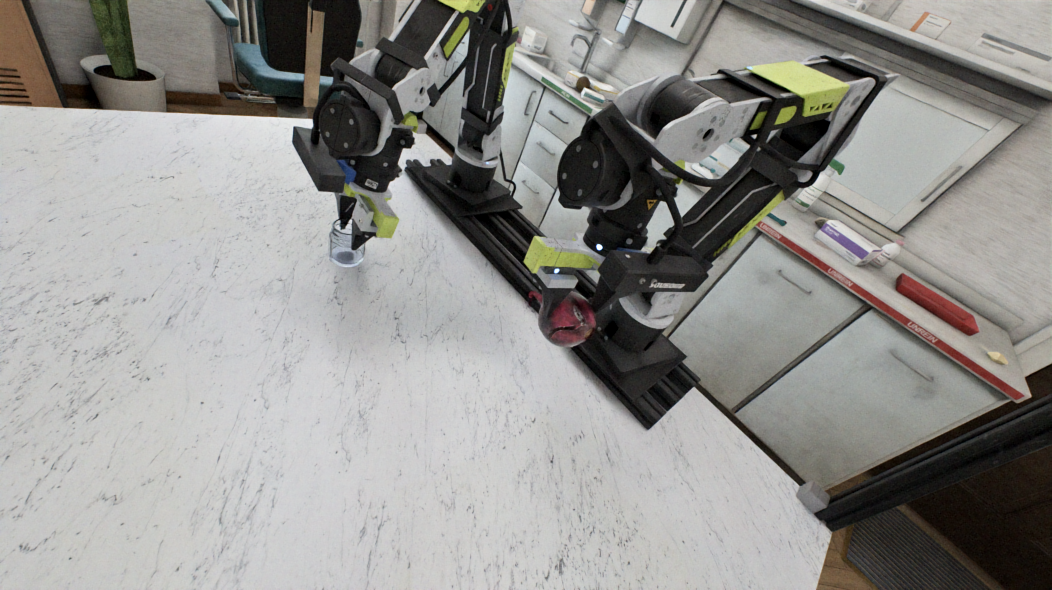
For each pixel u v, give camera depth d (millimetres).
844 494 569
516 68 2242
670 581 448
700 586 456
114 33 1806
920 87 1577
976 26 1460
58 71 1976
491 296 697
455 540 405
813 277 1493
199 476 371
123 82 1858
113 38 1817
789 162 423
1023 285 1534
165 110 2092
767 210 506
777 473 624
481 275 730
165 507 347
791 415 1670
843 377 1506
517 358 613
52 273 462
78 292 457
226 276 541
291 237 635
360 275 627
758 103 354
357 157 531
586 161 349
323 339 521
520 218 881
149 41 2107
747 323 1703
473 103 723
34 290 442
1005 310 1569
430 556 388
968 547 1846
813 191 1789
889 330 1376
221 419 412
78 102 2049
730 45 2012
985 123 1485
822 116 409
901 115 1639
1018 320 1551
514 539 424
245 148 766
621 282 349
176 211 593
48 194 539
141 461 365
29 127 615
